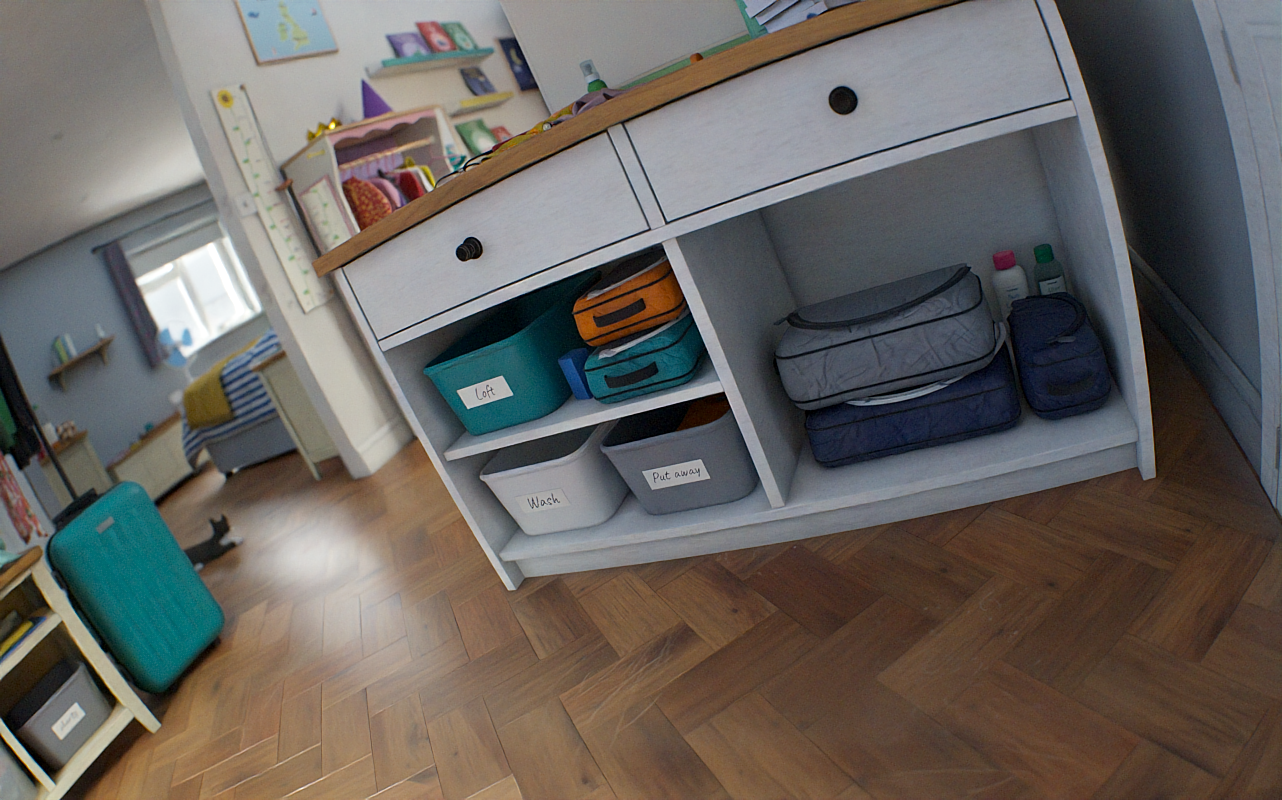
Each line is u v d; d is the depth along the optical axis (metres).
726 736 0.844
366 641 1.442
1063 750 0.595
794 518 1.163
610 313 1.112
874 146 0.828
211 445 4.045
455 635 1.333
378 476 2.588
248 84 2.390
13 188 2.818
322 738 1.147
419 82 3.381
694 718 0.897
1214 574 0.668
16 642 1.145
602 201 0.979
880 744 0.729
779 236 1.413
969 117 0.770
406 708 1.156
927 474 1.030
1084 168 0.788
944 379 1.061
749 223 1.313
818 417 1.138
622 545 1.310
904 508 1.088
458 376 1.259
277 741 1.181
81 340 4.446
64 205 3.722
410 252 1.122
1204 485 0.803
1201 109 0.672
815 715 0.815
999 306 1.321
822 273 1.419
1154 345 1.179
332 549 2.068
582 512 1.320
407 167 2.780
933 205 1.280
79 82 2.397
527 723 1.012
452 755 0.996
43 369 4.083
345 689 1.285
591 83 1.334
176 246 5.429
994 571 0.896
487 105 3.822
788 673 0.905
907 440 1.087
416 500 2.158
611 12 1.364
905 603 0.927
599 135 0.936
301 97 2.649
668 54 1.374
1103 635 0.699
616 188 0.964
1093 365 0.920
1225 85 0.541
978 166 1.215
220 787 1.079
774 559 1.158
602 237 1.005
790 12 0.881
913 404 1.064
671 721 0.908
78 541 1.380
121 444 4.660
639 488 1.249
